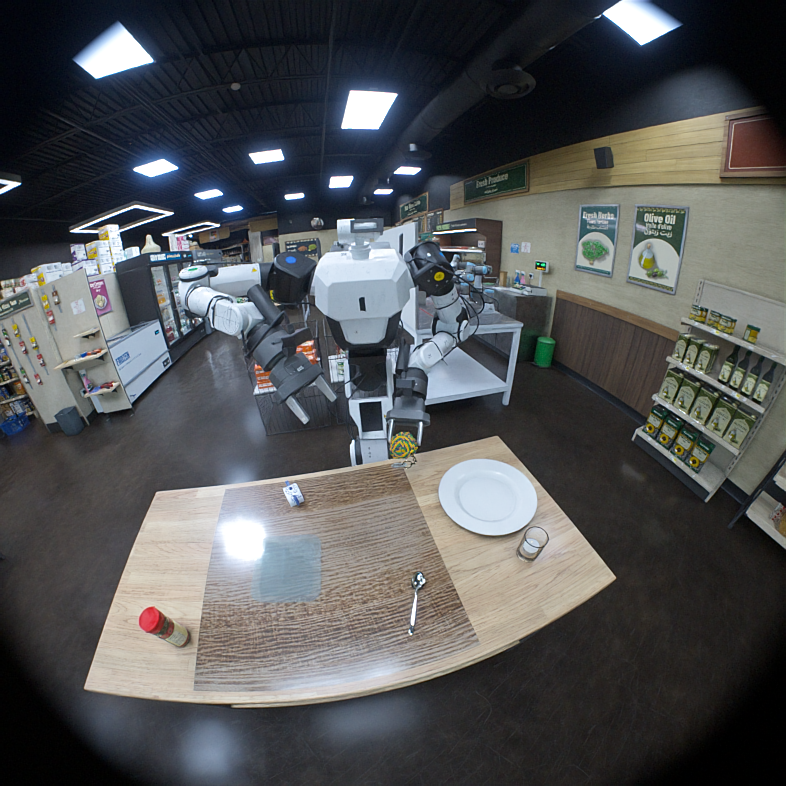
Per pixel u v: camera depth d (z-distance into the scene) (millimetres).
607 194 1946
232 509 664
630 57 972
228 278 627
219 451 2064
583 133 1853
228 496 704
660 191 1413
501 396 2769
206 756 410
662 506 1360
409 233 1705
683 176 1158
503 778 409
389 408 1020
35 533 984
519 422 2362
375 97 2198
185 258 4260
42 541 958
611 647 746
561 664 749
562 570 494
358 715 652
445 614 445
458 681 766
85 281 1709
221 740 477
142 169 2474
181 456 1979
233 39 1253
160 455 1968
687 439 1451
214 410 2639
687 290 1499
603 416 2374
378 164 4634
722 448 1327
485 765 459
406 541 604
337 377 2260
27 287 1359
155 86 1474
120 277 2925
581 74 1466
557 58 1572
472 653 371
